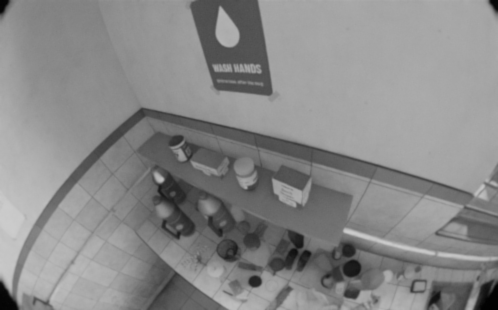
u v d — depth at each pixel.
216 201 0.872
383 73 0.299
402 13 0.194
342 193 0.594
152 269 1.319
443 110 0.250
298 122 0.517
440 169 0.326
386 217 0.556
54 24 0.388
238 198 0.664
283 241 0.945
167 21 0.479
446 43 0.167
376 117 0.373
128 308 1.059
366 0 0.220
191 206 1.241
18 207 0.376
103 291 0.854
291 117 0.518
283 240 0.949
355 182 0.536
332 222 0.529
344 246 0.806
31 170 0.472
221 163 0.711
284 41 0.373
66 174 0.672
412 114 0.309
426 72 0.235
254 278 0.753
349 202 0.563
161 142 1.006
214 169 0.697
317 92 0.421
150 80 0.769
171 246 1.033
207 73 0.564
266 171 0.731
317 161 0.565
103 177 0.881
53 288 0.460
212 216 0.871
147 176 1.169
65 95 0.593
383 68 0.292
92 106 0.748
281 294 0.741
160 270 1.408
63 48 0.496
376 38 0.261
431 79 0.235
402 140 0.363
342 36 0.298
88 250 0.790
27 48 0.303
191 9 0.411
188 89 0.671
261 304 0.723
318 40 0.332
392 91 0.310
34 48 0.343
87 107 0.723
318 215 0.558
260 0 0.324
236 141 0.727
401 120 0.336
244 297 0.756
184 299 1.382
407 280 0.582
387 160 0.425
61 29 0.438
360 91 0.357
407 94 0.291
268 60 0.428
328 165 0.551
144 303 1.240
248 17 0.366
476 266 0.301
